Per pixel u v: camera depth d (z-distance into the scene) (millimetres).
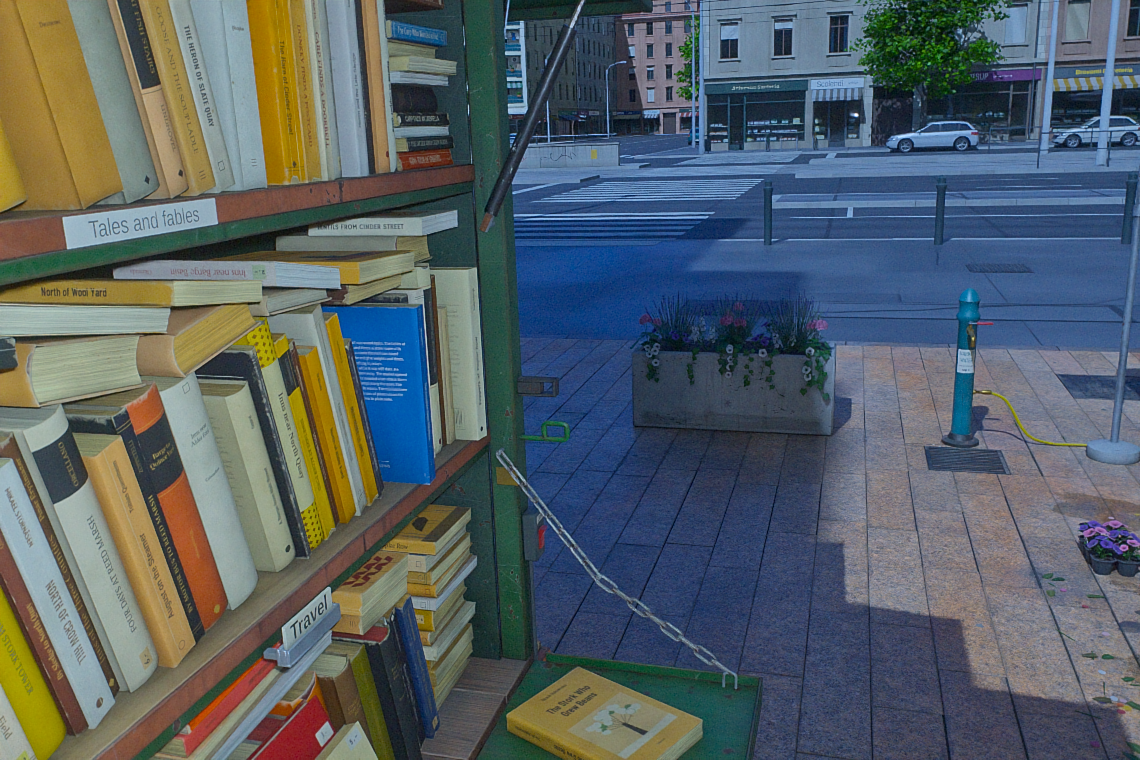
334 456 967
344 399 985
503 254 1245
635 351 5932
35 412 634
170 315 771
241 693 858
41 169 621
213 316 777
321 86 899
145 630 715
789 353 5756
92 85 634
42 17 590
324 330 943
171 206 682
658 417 5986
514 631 1382
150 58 682
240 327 812
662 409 5966
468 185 1215
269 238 1321
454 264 1262
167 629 728
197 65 738
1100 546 3919
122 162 661
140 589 705
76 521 645
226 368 835
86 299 697
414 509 1095
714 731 1202
